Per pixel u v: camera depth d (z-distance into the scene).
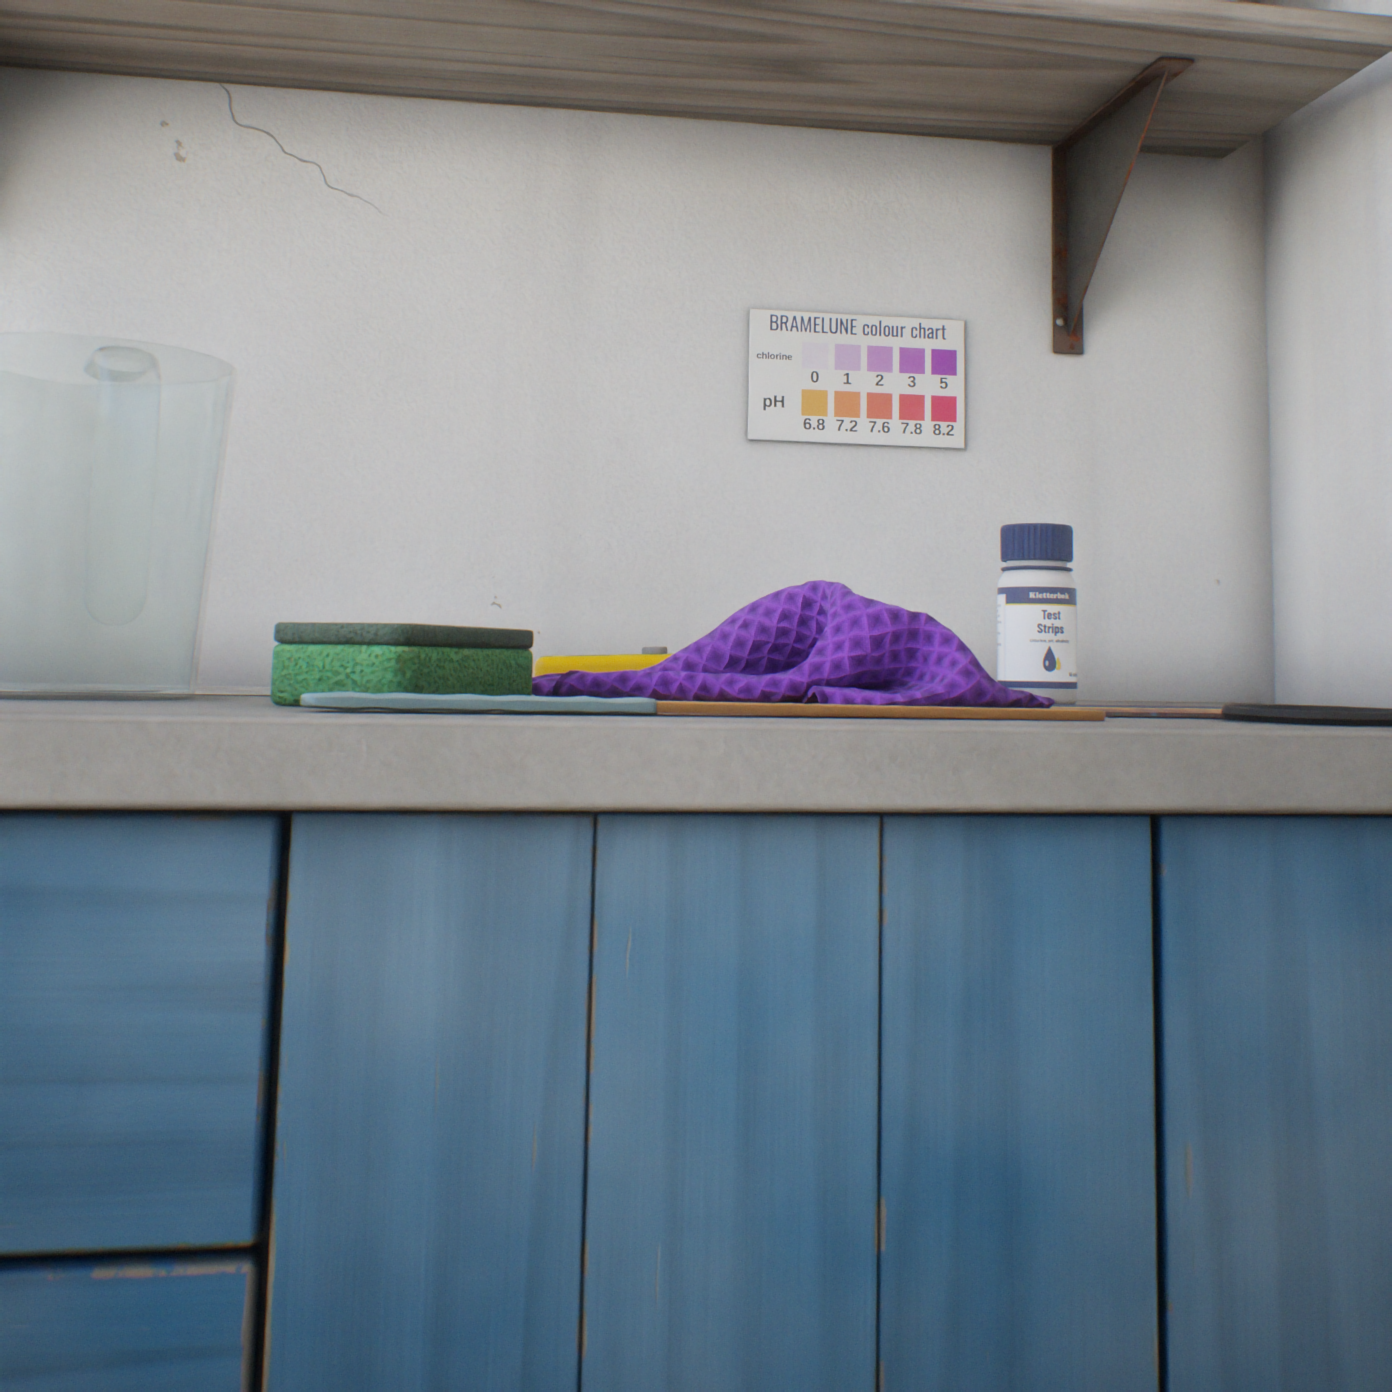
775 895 0.552
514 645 0.664
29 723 0.504
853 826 0.559
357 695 0.552
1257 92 1.032
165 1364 0.503
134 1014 0.513
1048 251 1.138
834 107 1.075
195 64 1.019
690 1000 0.543
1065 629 0.875
